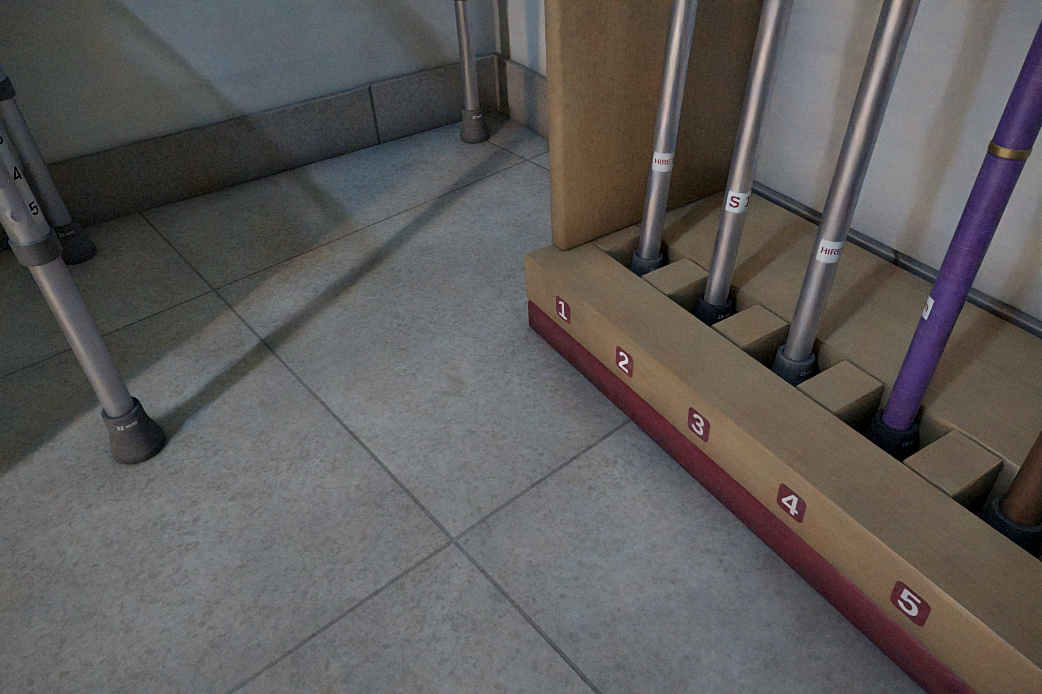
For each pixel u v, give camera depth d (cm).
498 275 84.6
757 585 52.9
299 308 81.8
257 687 49.3
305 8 99.7
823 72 68.8
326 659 50.5
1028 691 39.8
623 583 53.6
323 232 94.1
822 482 48.8
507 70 113.9
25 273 90.3
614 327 62.5
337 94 106.5
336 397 70.4
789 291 64.9
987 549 44.4
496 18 113.6
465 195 99.6
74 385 73.8
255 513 60.3
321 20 101.5
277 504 60.9
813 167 73.5
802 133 73.2
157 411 70.3
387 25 106.4
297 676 49.7
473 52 105.3
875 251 69.5
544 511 58.9
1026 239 58.9
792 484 49.9
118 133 95.7
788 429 52.5
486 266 86.2
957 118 60.0
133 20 90.6
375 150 111.9
